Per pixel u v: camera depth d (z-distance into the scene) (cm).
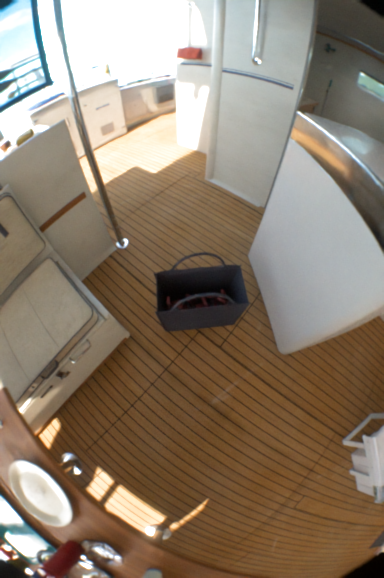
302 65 57.0
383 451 48.7
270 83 79.7
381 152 46.2
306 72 60.1
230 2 35.3
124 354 111.7
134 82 206.4
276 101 88.1
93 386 102.4
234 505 68.7
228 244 145.9
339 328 61.4
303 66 57.2
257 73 78.3
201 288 116.8
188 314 94.8
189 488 75.9
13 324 69.6
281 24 38.3
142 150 211.8
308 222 68.4
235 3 35.0
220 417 95.9
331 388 98.6
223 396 101.3
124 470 80.1
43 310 73.1
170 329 114.8
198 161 197.1
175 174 185.3
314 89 155.7
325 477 69.9
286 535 49.4
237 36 59.8
